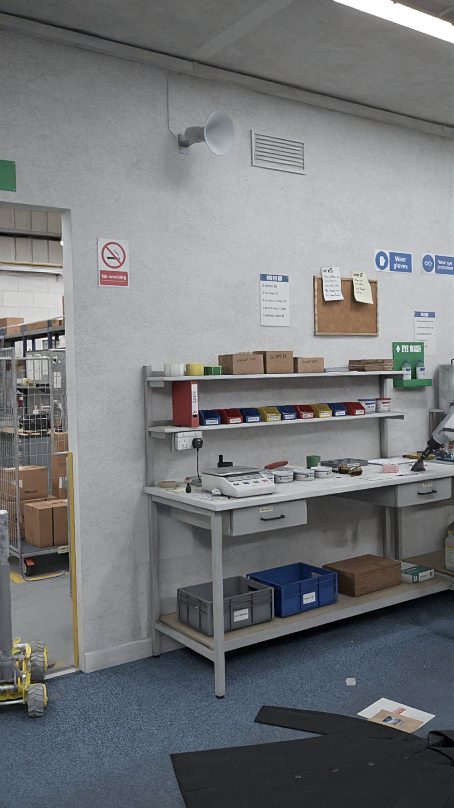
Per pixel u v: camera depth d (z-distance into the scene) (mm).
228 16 3453
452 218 5203
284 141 4335
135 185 3800
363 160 4706
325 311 4534
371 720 3109
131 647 3822
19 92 3451
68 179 3595
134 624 3846
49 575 5490
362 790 2595
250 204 4213
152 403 3831
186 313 3987
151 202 3854
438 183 5113
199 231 4024
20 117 3456
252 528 3429
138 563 3853
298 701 3320
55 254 11105
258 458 4281
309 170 4455
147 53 3767
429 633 4130
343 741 2939
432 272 5089
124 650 3800
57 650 3996
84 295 3654
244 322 4205
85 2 3294
